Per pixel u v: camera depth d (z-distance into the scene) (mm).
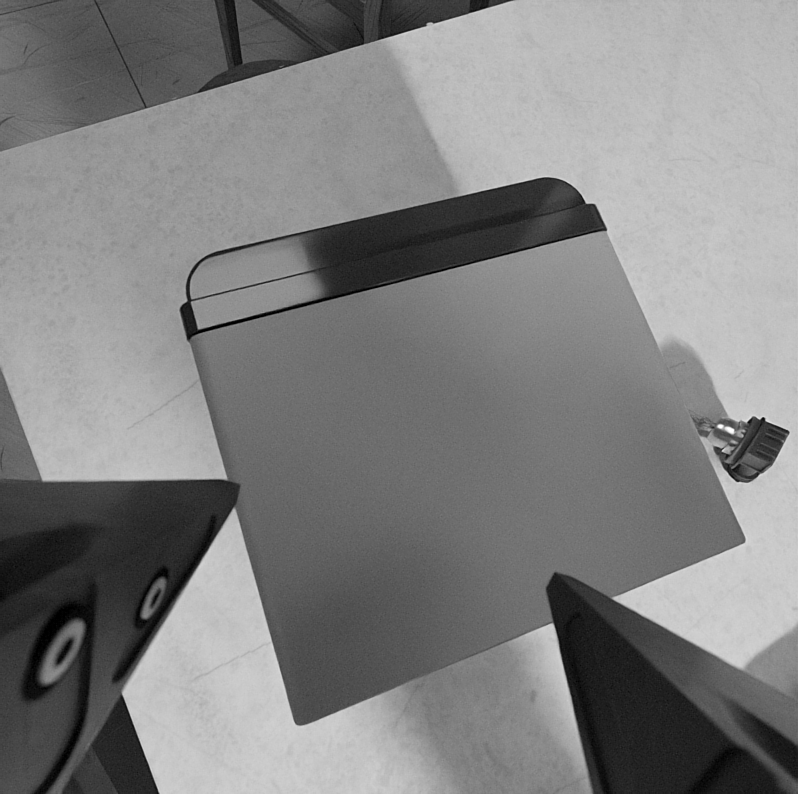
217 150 284
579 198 185
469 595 145
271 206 279
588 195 306
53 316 250
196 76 1182
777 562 262
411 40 319
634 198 309
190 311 155
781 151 332
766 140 333
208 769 211
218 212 274
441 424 156
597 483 158
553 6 341
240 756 213
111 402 243
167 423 244
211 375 151
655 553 154
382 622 140
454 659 140
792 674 249
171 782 208
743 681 69
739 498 268
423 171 296
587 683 79
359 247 170
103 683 56
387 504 148
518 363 164
